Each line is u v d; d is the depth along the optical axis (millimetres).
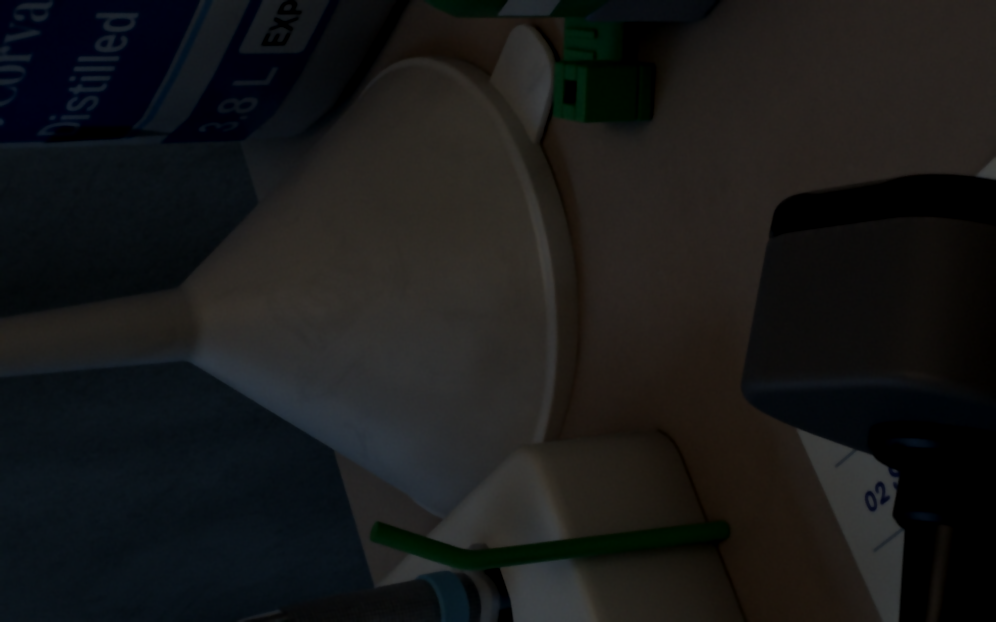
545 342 494
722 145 447
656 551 450
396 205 500
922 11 397
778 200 434
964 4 389
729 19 443
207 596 1602
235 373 506
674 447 466
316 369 501
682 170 459
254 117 563
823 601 432
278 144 611
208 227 1034
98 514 1360
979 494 184
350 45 549
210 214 1022
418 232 497
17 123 529
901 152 404
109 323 491
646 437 466
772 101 433
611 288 483
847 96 415
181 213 1011
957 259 174
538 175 496
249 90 550
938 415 180
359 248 498
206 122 558
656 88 464
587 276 491
